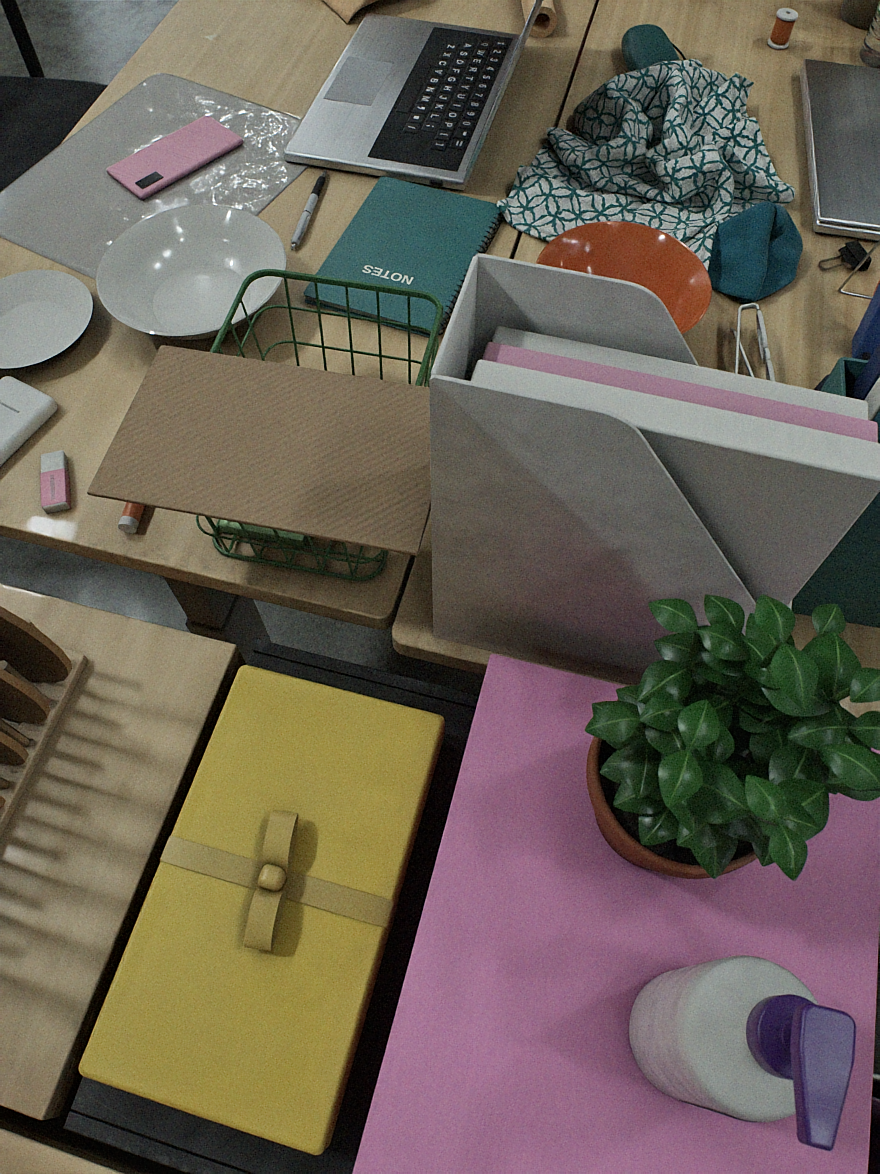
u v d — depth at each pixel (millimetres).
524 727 580
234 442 625
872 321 791
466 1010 495
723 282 871
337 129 985
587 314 469
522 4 1117
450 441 453
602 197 924
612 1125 466
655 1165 456
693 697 418
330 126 988
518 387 429
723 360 830
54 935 602
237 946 558
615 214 927
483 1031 489
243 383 653
